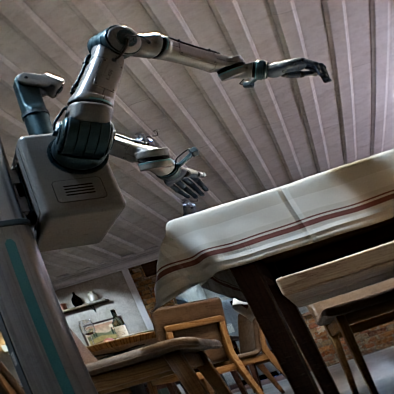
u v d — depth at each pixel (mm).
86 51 3565
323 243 2059
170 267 1347
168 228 1419
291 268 2118
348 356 7588
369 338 7609
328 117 5648
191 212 6689
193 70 4109
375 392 1967
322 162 6847
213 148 5601
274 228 1361
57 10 3093
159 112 4633
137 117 4596
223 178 6447
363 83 5099
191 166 5917
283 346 1337
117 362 1597
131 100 4328
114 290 8645
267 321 1367
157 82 4137
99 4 3127
